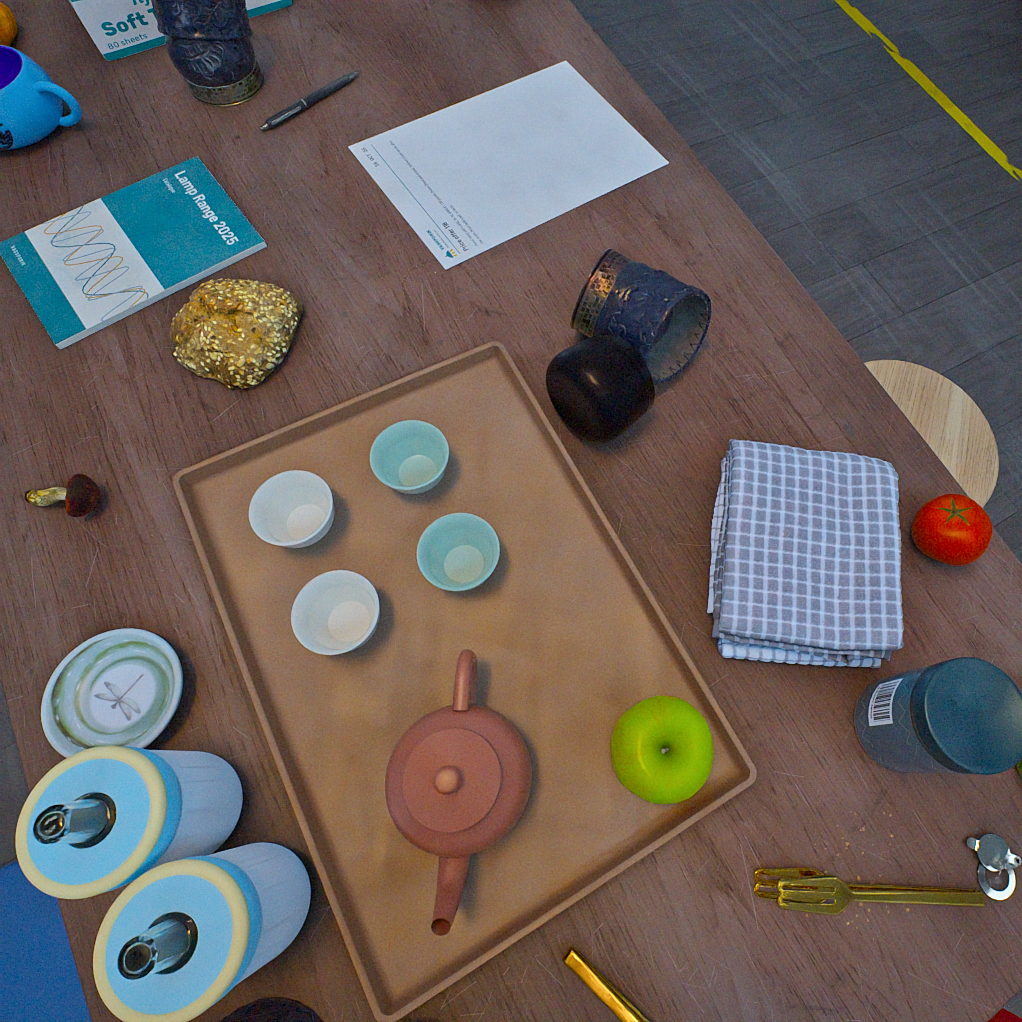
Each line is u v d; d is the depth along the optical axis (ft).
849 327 5.354
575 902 1.544
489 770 1.384
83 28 2.475
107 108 2.329
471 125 2.467
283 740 1.583
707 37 6.611
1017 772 1.762
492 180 2.368
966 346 5.408
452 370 2.013
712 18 6.741
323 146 2.357
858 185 6.002
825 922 1.580
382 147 2.379
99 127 2.291
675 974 1.509
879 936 1.580
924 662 1.852
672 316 2.107
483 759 1.389
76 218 2.102
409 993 1.426
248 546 1.769
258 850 1.379
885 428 2.135
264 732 1.548
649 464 1.999
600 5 6.640
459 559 1.796
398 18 2.665
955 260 5.768
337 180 2.302
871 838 1.663
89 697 1.574
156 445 1.864
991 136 6.476
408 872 1.521
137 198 2.156
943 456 3.251
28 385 1.894
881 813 1.688
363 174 2.324
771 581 1.683
